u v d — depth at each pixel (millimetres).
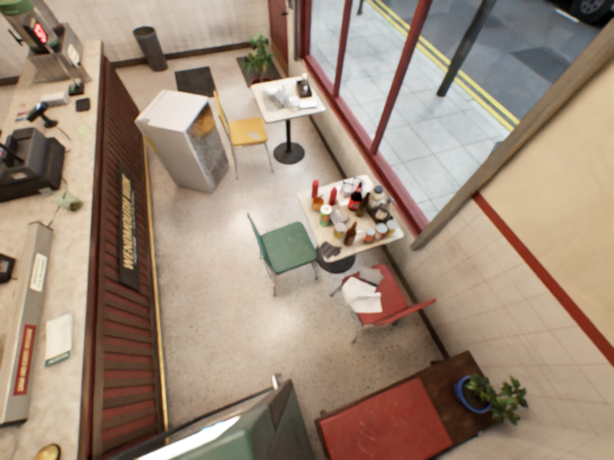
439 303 1912
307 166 3063
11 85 3711
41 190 1594
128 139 2617
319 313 2217
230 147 3191
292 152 3126
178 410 1855
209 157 2562
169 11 3646
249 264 2426
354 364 2028
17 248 1433
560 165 954
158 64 3866
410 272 2174
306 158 3128
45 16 2107
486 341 1569
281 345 2084
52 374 1138
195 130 2234
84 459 1025
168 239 2537
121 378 1449
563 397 1204
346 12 2091
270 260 1937
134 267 1937
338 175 3004
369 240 1690
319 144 3254
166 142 2247
